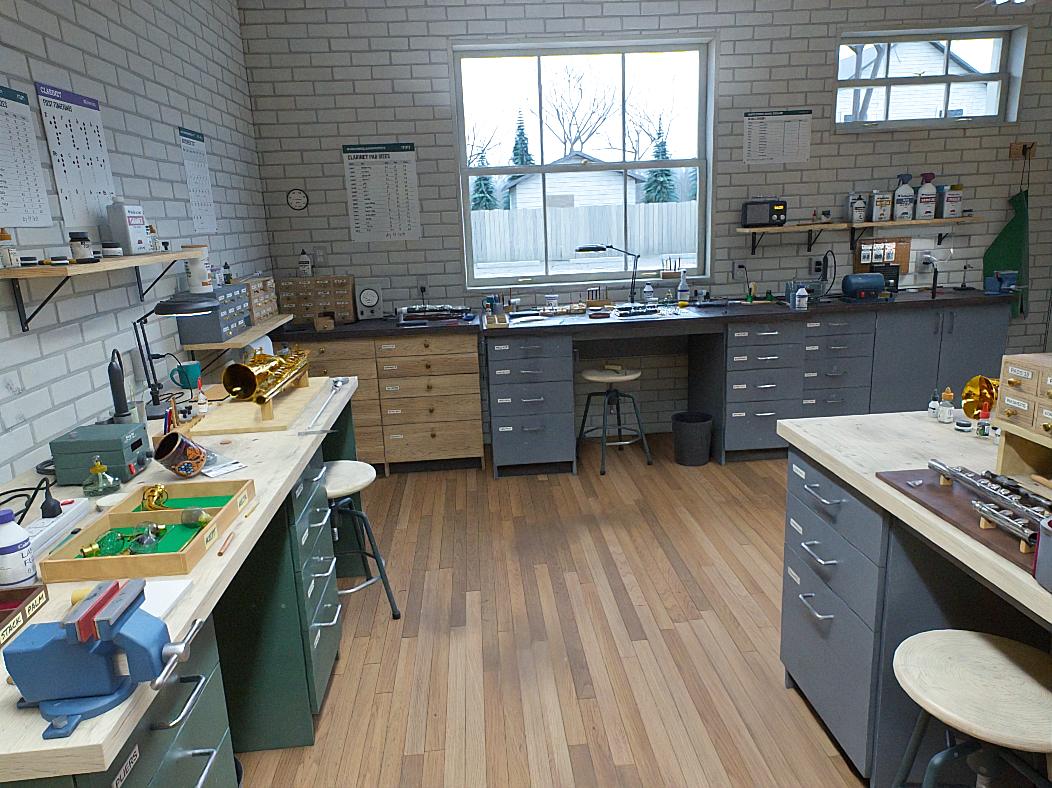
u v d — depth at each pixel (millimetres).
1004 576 1224
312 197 4375
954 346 4347
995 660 1476
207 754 1233
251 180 4138
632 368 4284
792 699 2229
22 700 973
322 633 2211
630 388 4808
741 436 4185
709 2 4293
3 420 1878
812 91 4457
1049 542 1128
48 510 1511
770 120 4472
